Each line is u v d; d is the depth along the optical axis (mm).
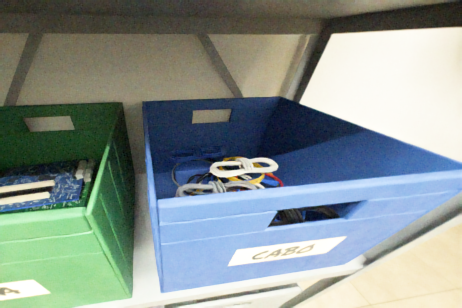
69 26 321
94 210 146
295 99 473
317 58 404
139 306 296
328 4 239
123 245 257
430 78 519
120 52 377
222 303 415
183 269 239
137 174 571
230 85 432
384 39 432
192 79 432
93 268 200
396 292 726
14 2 225
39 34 324
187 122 461
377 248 328
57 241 156
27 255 164
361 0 217
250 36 390
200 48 392
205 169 579
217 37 383
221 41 389
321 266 320
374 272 790
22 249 157
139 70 404
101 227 161
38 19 310
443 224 234
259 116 478
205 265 240
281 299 472
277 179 413
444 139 706
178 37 374
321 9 273
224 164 422
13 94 380
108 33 335
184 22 339
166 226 164
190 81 434
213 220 168
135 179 550
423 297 712
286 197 160
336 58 446
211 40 385
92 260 187
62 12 295
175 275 249
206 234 184
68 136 442
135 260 344
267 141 510
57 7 256
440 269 800
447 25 230
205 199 151
